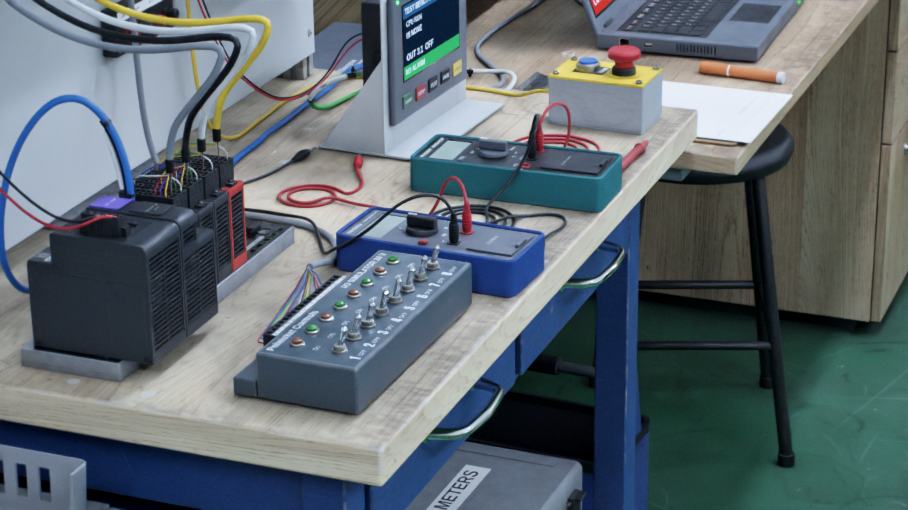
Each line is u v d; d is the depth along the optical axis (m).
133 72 2.468
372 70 2.603
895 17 3.849
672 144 2.672
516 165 2.467
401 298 2.089
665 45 3.176
